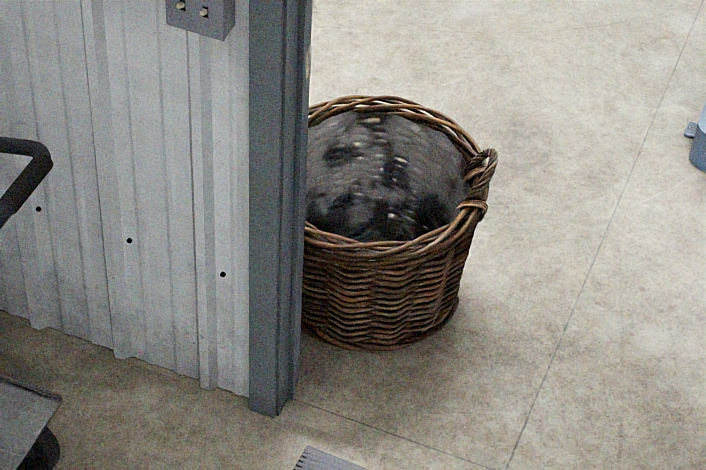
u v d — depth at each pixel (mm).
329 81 4623
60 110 3366
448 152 3921
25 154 2956
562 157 4450
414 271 3705
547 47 4780
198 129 3214
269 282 3436
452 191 3966
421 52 4734
